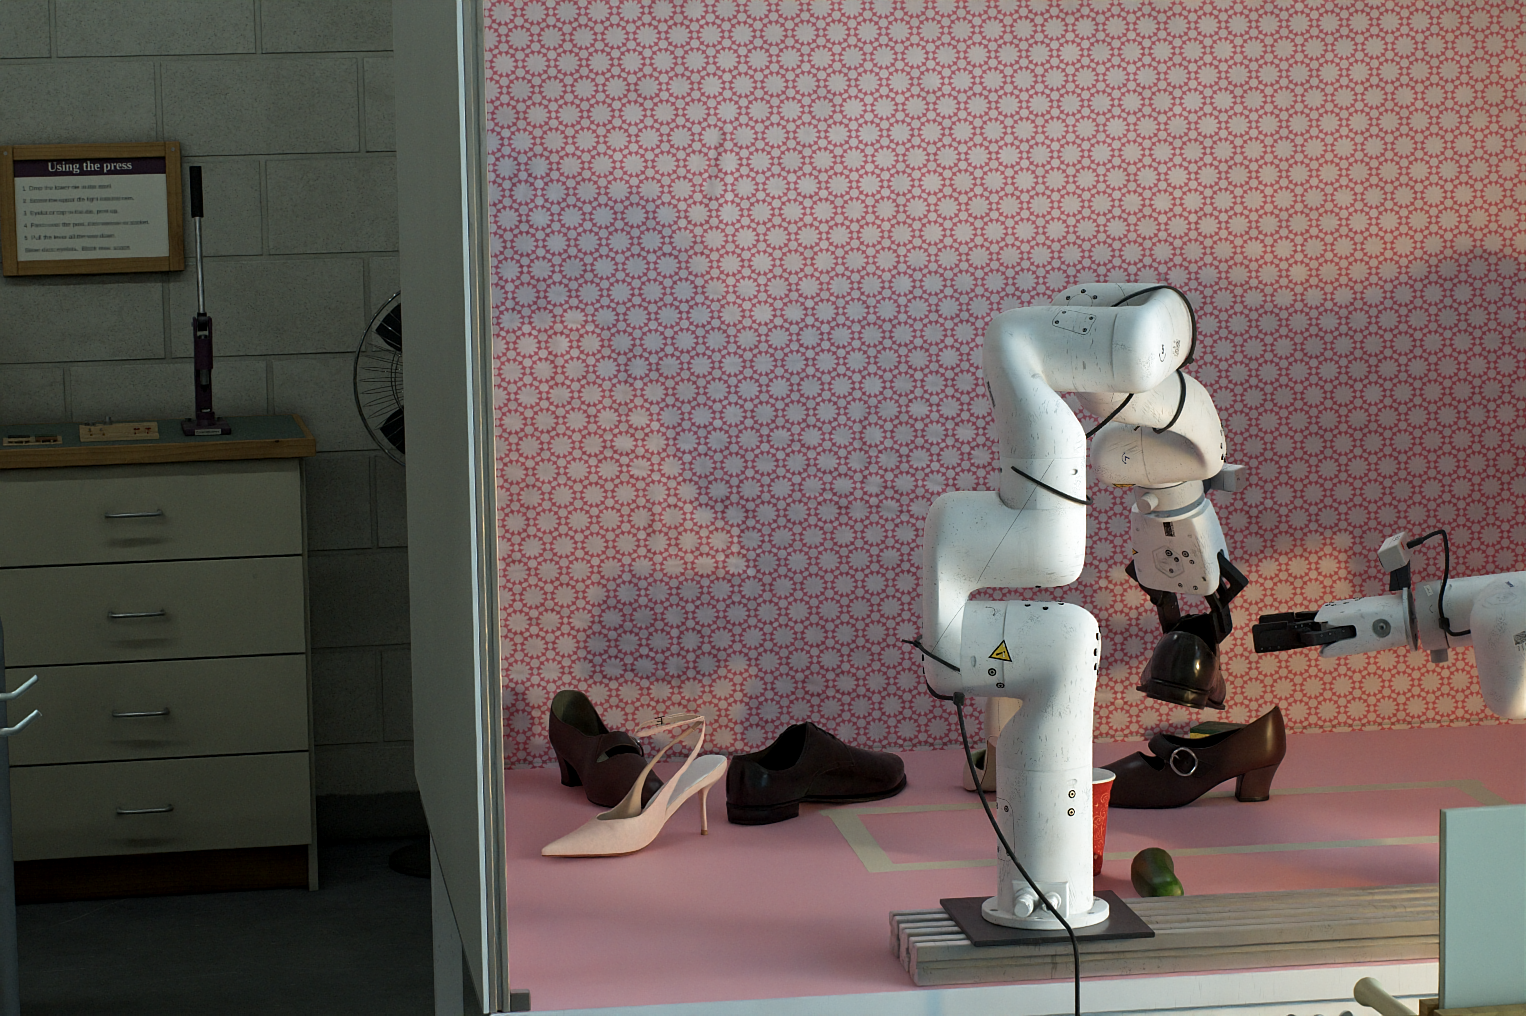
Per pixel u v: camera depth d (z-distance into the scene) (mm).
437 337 4011
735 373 4798
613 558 4807
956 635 3768
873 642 4868
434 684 4298
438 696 4228
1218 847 4323
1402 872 4189
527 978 3805
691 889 4167
